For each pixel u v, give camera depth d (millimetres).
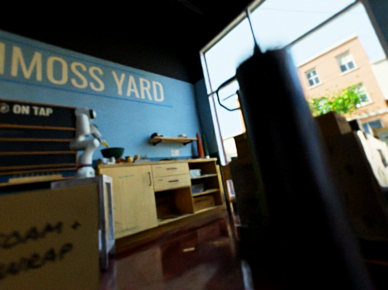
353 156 1116
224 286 1003
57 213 696
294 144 194
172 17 4370
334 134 1211
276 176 200
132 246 2039
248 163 1635
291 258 187
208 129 4091
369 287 169
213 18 4090
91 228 742
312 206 180
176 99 4014
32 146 2292
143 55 3786
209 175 3178
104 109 2980
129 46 3631
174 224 2601
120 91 3242
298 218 184
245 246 1502
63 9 3029
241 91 245
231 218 2601
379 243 1235
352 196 1115
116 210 2111
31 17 2711
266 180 211
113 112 3059
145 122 3382
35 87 2493
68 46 2908
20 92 2383
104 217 1580
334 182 192
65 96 2682
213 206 3187
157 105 3655
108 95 3086
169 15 4272
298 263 182
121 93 3243
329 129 1230
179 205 3041
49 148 2388
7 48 2436
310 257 176
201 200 3070
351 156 1122
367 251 1068
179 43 4604
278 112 205
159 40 4196
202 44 4328
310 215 180
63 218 702
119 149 2464
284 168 195
